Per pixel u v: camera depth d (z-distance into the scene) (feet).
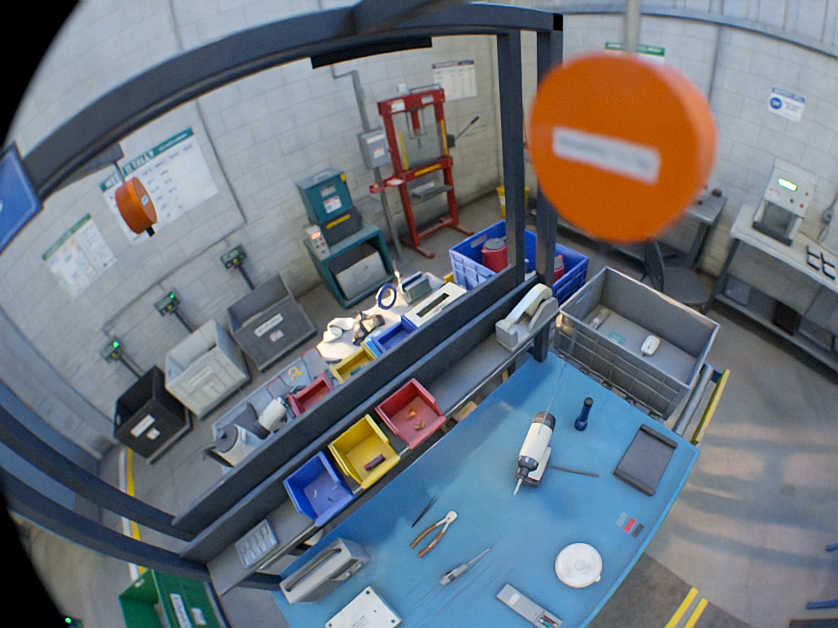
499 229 5.547
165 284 5.693
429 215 12.324
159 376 5.489
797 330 6.831
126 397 4.860
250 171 6.465
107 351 4.299
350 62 6.810
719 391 3.641
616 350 3.540
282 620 3.298
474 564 2.288
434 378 2.454
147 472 4.745
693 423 6.051
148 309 5.444
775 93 4.986
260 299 7.748
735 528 4.356
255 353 6.967
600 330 4.581
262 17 4.243
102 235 3.649
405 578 2.173
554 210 2.423
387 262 9.324
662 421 5.071
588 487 2.751
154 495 4.370
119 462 4.666
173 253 5.607
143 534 3.550
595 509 2.594
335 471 1.825
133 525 3.588
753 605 3.230
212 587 3.305
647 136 0.471
